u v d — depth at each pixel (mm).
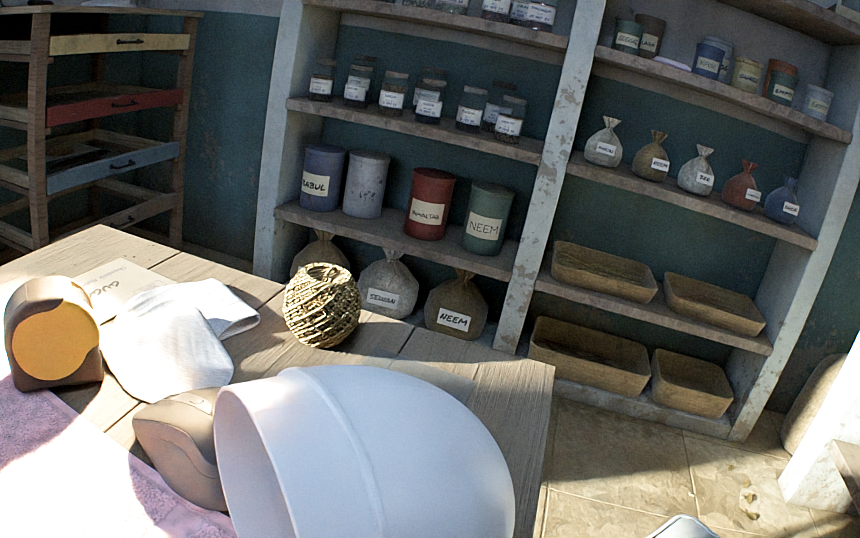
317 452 167
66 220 1967
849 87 1331
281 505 241
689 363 1949
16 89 1506
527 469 367
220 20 1980
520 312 1766
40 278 314
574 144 1839
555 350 1952
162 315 412
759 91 1604
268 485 241
